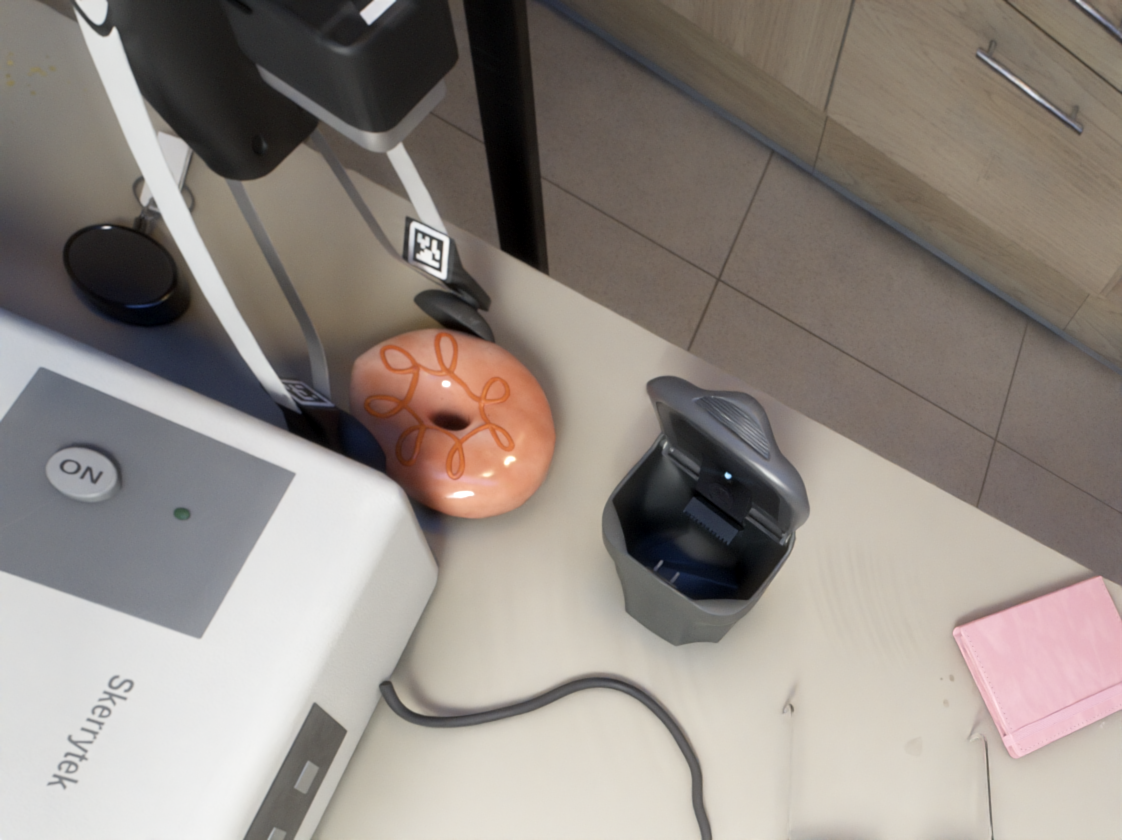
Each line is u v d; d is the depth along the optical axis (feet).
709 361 4.240
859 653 1.599
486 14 1.799
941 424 4.791
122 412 0.910
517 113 2.004
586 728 1.364
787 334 4.462
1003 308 5.148
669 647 1.445
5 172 1.165
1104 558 5.138
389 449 1.205
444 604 1.306
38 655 0.846
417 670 1.274
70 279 1.176
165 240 1.233
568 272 4.006
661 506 1.377
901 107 4.080
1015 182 4.283
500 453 1.264
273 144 0.874
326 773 1.088
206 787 0.885
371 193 1.368
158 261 1.186
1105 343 5.282
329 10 0.683
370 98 0.724
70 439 0.886
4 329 0.880
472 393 1.269
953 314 4.971
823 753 1.532
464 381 1.264
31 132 1.186
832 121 4.412
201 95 0.791
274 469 0.961
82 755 0.845
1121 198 4.223
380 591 1.056
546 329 1.452
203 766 0.886
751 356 4.347
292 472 0.969
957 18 3.670
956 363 4.915
